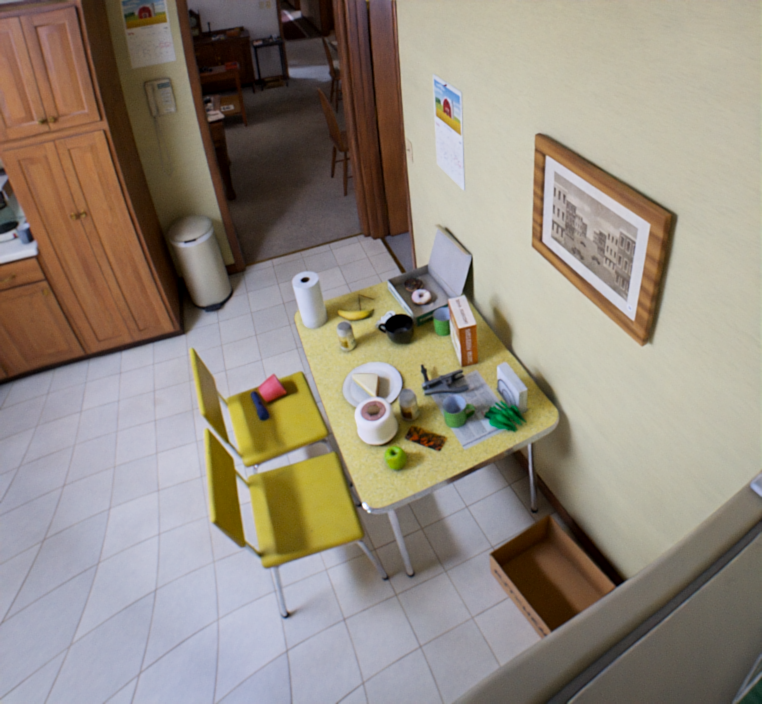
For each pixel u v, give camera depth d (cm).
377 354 196.8
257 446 176.4
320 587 161.2
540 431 167.5
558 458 190.5
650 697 37.9
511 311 197.2
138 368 250.2
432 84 219.1
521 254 179.5
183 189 304.1
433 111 224.4
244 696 129.4
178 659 135.8
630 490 149.3
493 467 223.7
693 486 121.9
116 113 239.4
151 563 158.3
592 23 122.6
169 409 229.3
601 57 122.4
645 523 145.4
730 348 104.1
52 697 131.9
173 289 289.1
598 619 45.0
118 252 236.7
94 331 238.9
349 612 153.8
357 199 388.0
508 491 212.0
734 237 98.5
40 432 200.6
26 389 221.0
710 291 106.5
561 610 160.7
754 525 55.4
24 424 203.4
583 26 125.7
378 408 162.8
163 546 164.5
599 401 154.6
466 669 139.6
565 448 183.0
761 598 45.7
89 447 197.8
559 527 178.2
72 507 172.9
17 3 191.1
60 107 199.5
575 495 185.0
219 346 277.9
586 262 141.6
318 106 657.6
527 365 195.5
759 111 88.4
